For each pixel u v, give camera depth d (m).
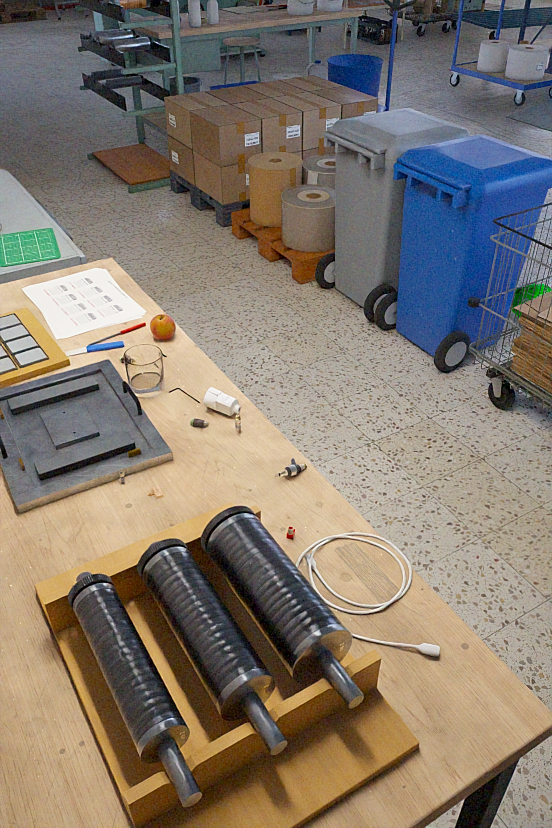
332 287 3.860
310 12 5.579
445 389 3.100
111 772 0.894
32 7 10.872
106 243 4.332
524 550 2.367
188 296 3.789
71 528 1.242
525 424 2.902
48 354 1.656
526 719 0.959
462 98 6.997
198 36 5.178
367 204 3.314
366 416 2.951
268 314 3.631
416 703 0.978
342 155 3.354
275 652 1.026
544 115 6.382
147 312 1.847
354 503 2.547
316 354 3.329
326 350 3.356
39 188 5.088
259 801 0.863
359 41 9.326
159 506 1.284
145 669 0.899
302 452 2.771
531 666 2.024
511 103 6.838
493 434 2.852
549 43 7.557
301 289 3.844
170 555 1.034
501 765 0.922
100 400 1.525
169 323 1.705
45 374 1.622
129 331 1.767
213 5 5.187
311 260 3.832
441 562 2.329
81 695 0.975
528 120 6.337
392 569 1.165
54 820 0.861
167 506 1.284
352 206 3.423
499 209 2.815
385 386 3.121
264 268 4.049
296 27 5.535
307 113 4.400
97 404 1.513
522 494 2.579
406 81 7.567
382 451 2.773
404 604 1.110
